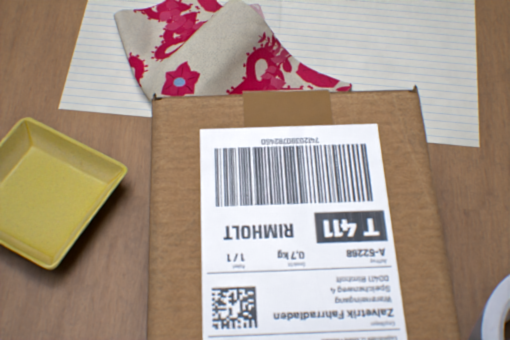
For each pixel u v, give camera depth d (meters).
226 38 0.628
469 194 0.608
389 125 0.513
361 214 0.481
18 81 0.653
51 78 0.655
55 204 0.594
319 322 0.448
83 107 0.642
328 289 0.458
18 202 0.594
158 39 0.672
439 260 0.469
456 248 0.586
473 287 0.572
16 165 0.609
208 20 0.641
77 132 0.630
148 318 0.450
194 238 0.473
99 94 0.648
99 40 0.675
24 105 0.642
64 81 0.654
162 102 0.520
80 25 0.682
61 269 0.574
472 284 0.573
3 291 0.566
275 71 0.650
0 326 0.553
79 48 0.670
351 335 0.445
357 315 0.451
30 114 0.638
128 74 0.658
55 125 0.633
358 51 0.672
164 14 0.687
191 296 0.456
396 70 0.663
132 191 0.606
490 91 0.654
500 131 0.636
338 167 0.497
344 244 0.472
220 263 0.465
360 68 0.664
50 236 0.581
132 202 0.601
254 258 0.467
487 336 0.503
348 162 0.499
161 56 0.654
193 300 0.454
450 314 0.453
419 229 0.478
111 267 0.576
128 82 0.654
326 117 0.515
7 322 0.555
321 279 0.461
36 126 0.611
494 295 0.516
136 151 0.623
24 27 0.681
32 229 0.583
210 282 0.459
